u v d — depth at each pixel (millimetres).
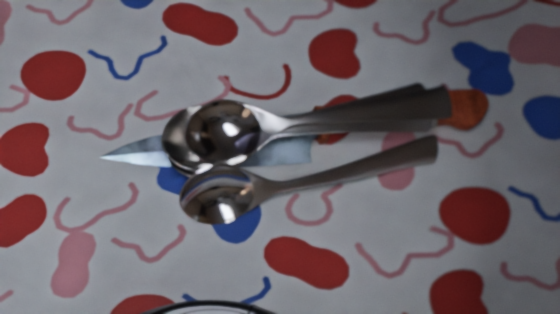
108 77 773
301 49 780
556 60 773
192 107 722
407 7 794
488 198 729
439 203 728
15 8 799
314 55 778
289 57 778
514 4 794
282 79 770
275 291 703
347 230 720
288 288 704
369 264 710
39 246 719
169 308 297
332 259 712
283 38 784
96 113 761
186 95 766
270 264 711
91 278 709
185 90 767
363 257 712
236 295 702
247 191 717
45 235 722
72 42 786
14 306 701
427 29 786
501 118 754
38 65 778
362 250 714
